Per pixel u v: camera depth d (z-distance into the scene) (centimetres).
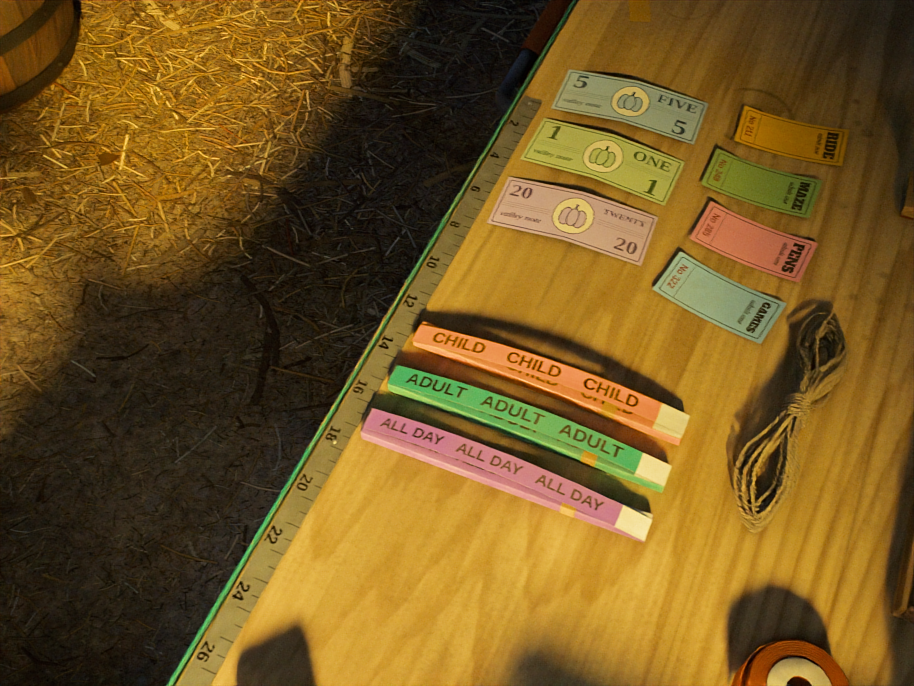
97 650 154.1
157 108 219.5
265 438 174.4
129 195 205.5
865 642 74.9
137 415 177.0
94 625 156.2
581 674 73.6
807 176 100.9
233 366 182.6
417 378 85.7
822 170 101.3
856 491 81.7
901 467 82.9
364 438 84.1
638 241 96.0
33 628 156.0
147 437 174.5
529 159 102.0
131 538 164.2
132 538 164.2
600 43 111.9
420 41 231.7
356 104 220.2
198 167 209.8
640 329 90.6
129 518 166.2
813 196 98.7
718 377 87.7
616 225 96.8
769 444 81.0
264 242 198.7
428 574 77.8
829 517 80.5
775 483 80.7
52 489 169.1
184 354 184.0
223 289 192.3
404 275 194.1
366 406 86.0
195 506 167.3
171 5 238.8
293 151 212.4
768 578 77.6
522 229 96.5
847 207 98.6
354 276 194.0
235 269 194.9
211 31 233.6
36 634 155.5
